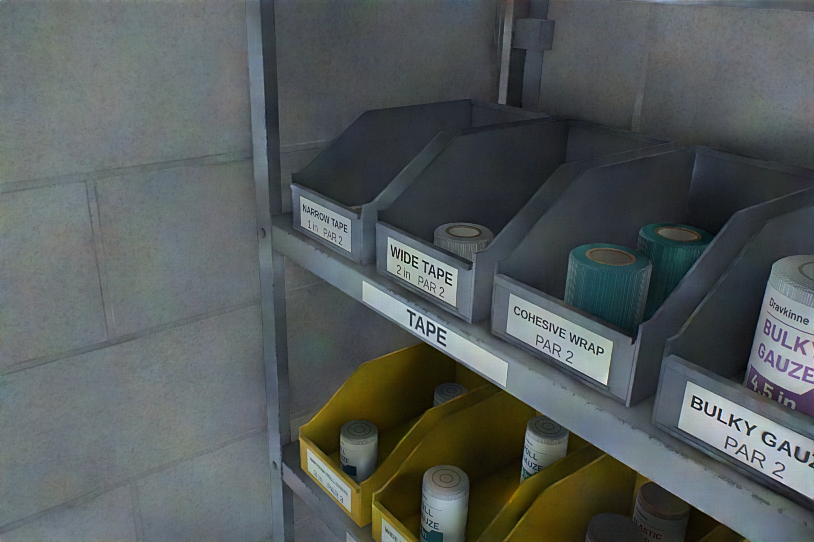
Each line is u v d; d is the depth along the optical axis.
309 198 0.794
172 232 0.868
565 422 0.538
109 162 0.796
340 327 1.082
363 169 0.873
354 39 0.939
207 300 0.927
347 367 1.117
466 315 0.627
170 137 0.829
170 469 0.974
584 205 0.633
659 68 0.906
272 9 0.801
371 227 0.730
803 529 0.408
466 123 0.953
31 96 0.728
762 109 0.817
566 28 1.004
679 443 0.474
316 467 0.929
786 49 0.784
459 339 0.616
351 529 0.866
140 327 0.881
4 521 0.853
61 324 0.820
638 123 0.947
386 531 0.823
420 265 0.663
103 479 0.916
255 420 1.038
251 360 1.000
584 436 0.526
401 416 1.059
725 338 0.518
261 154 0.827
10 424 0.821
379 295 0.700
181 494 0.999
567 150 0.844
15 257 0.767
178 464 0.980
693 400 0.461
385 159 0.889
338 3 0.908
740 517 0.438
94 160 0.785
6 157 0.732
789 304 0.422
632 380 0.502
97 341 0.853
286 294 1.001
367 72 0.967
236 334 0.971
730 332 0.520
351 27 0.930
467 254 0.663
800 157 0.796
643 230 0.621
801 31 0.768
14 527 0.863
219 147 0.870
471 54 1.070
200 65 0.824
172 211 0.859
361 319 1.103
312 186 0.835
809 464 0.410
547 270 0.629
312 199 0.790
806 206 0.537
